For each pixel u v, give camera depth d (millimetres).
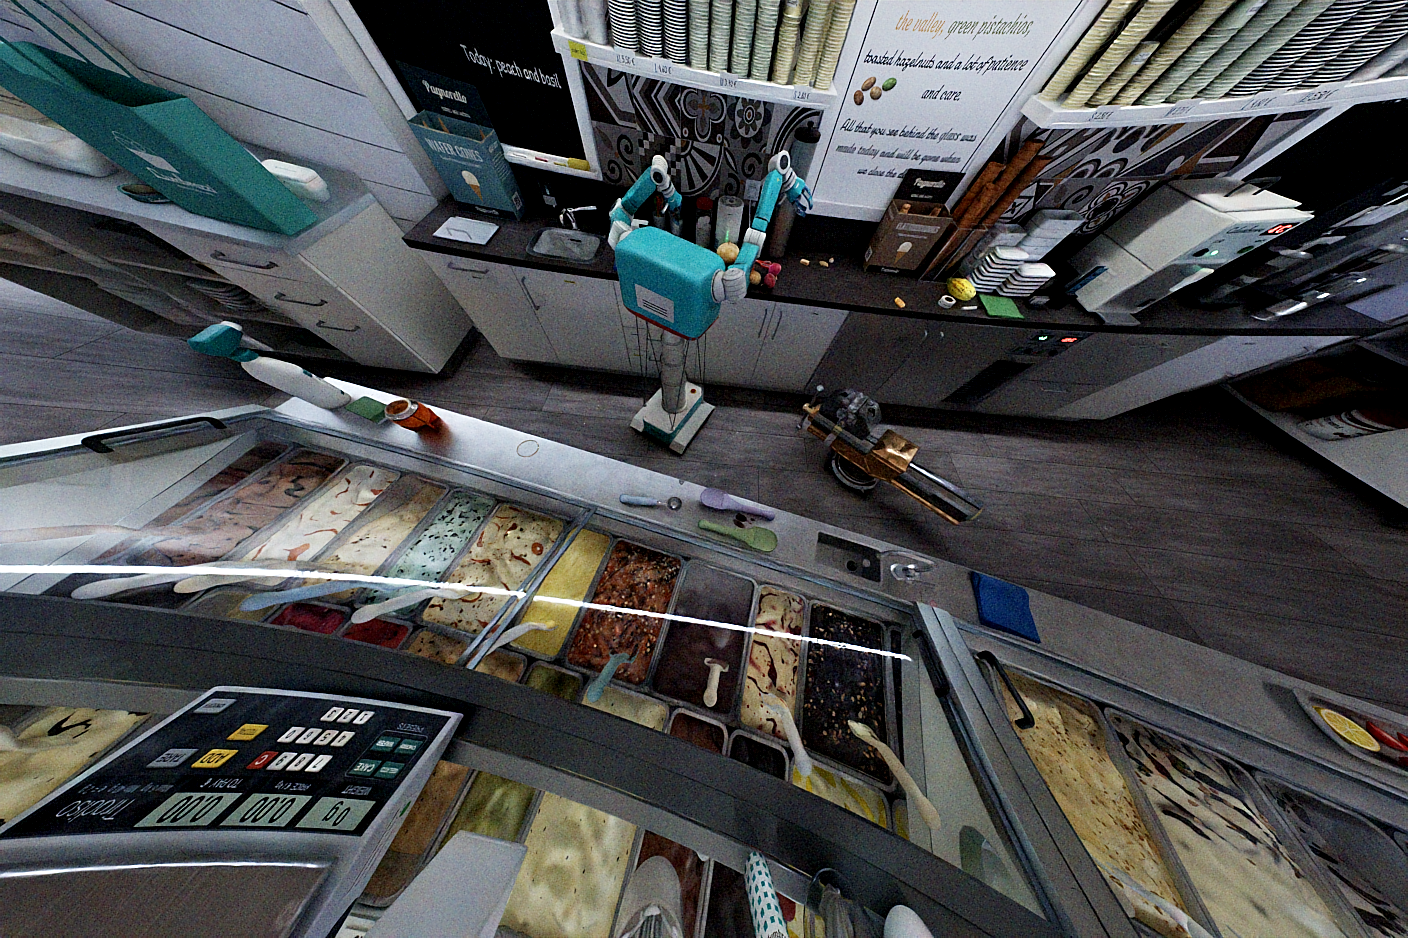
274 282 1588
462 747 503
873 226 1763
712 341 1965
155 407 1940
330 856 391
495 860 430
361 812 417
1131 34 1183
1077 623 922
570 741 512
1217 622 1921
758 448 2190
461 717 493
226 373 2083
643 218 1736
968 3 1219
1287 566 2142
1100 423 2642
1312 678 1843
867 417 1724
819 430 2051
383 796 426
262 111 1521
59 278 1881
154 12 1371
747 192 1661
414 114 1533
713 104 1408
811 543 952
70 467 797
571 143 1548
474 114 1492
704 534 933
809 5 1216
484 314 1895
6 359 2011
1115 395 2236
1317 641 1938
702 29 1135
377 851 425
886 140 1476
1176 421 2715
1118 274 1676
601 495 963
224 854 393
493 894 397
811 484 2086
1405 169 1559
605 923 662
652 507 960
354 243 1635
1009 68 1331
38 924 378
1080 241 1834
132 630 549
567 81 1390
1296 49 1254
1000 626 885
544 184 1639
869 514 2017
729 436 2218
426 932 361
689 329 1240
